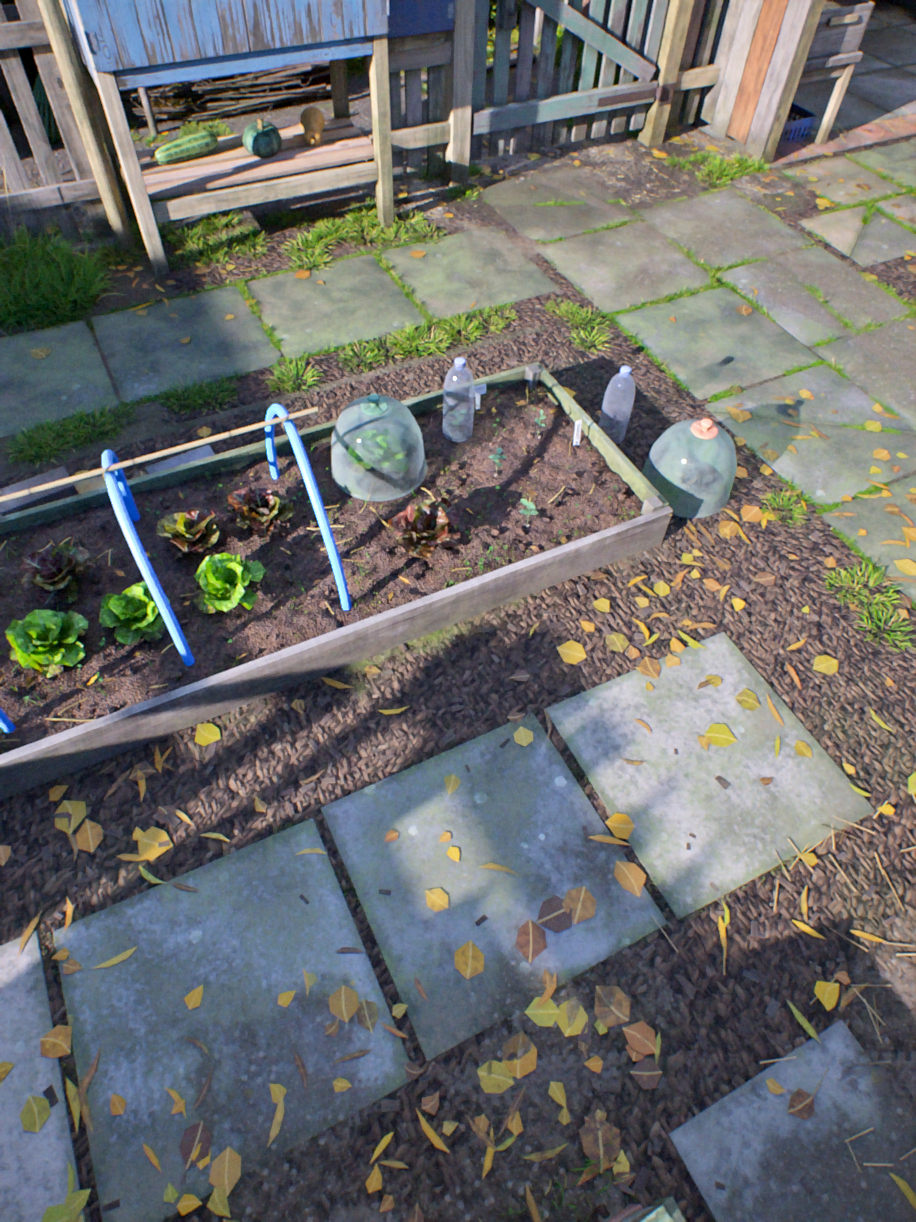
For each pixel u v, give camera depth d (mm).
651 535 2318
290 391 2791
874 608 2250
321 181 3277
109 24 2556
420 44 3248
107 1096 1473
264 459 2417
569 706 2020
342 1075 1504
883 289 3316
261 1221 1369
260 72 4121
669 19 3708
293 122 4203
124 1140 1432
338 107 3535
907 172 4018
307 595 2106
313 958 1631
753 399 2829
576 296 3222
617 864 1767
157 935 1651
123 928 1658
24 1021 1546
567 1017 1576
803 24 3518
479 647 2129
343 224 3539
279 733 1953
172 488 2330
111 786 1853
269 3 2712
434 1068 1518
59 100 2931
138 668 1939
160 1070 1501
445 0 3137
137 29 2598
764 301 3232
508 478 2392
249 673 1907
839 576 2323
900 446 2690
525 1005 1588
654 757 1937
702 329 3096
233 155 3294
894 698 2064
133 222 3498
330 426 2453
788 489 2547
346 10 2832
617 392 2834
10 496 1699
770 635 2180
